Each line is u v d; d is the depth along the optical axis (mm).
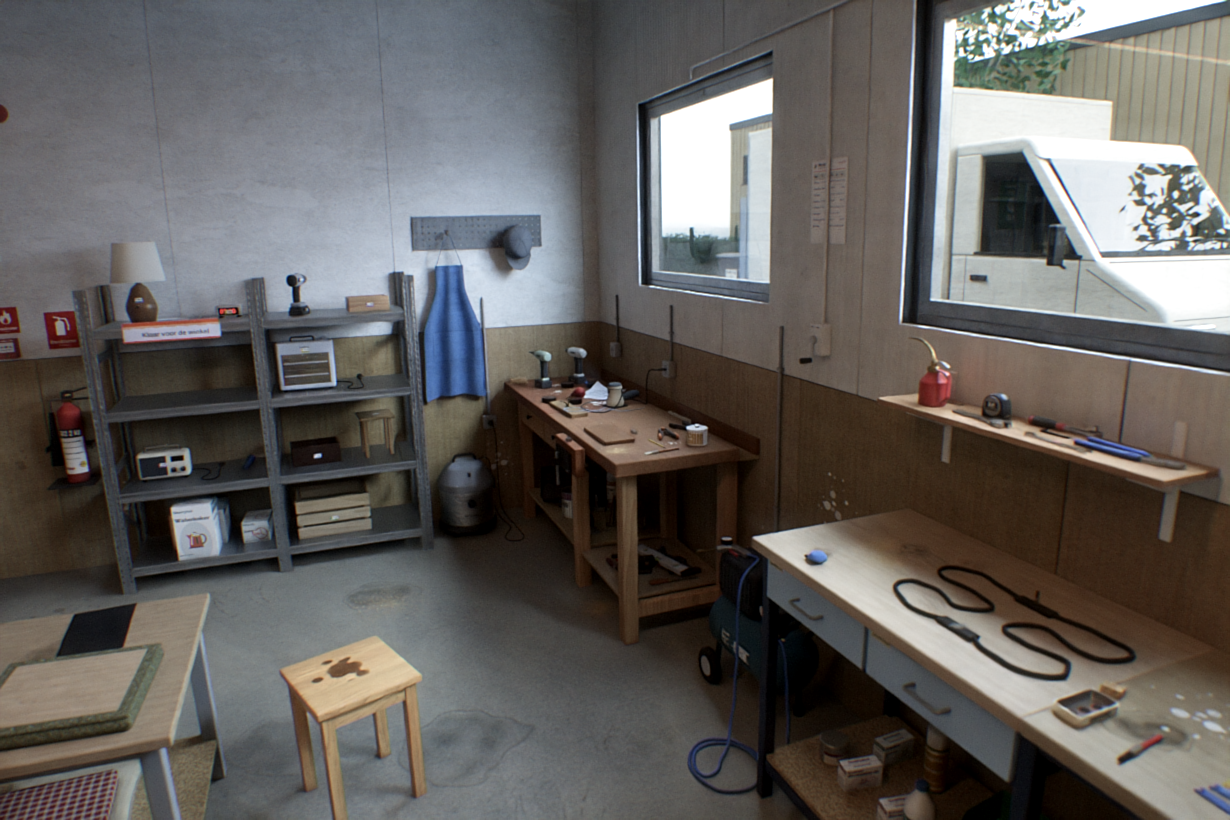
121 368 4243
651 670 3283
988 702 1519
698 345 3895
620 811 2471
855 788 2296
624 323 4804
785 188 3052
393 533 4500
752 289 3457
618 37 4452
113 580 4211
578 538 4010
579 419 3961
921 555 2191
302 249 4479
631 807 2487
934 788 2270
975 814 2092
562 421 3926
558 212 4981
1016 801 1507
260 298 4432
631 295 4654
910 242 2477
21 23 3772
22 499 4197
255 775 2649
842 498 2905
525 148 4825
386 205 4598
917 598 1936
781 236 3113
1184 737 1363
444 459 5032
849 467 2847
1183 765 1290
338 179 4474
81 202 4030
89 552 4375
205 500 4172
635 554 3411
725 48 3363
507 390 4936
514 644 3513
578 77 4857
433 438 4979
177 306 4299
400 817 2454
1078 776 1371
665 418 3946
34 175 3927
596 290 5177
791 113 2961
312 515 4404
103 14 3895
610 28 4550
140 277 3878
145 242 3896
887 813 2110
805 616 2082
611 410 4146
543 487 4730
